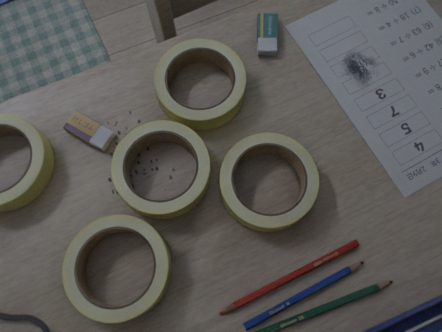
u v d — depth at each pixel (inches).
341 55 19.93
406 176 18.18
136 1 54.96
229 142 18.62
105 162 18.30
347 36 20.25
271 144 17.39
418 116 19.03
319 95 19.34
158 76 18.28
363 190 18.02
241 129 18.81
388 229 17.53
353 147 18.60
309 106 19.17
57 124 18.81
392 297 16.73
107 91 19.31
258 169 18.26
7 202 16.59
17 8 54.30
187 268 16.99
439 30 20.39
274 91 19.38
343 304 16.47
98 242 17.20
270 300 16.66
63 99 19.17
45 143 17.67
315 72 19.70
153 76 19.56
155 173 18.17
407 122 18.94
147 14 54.38
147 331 16.28
